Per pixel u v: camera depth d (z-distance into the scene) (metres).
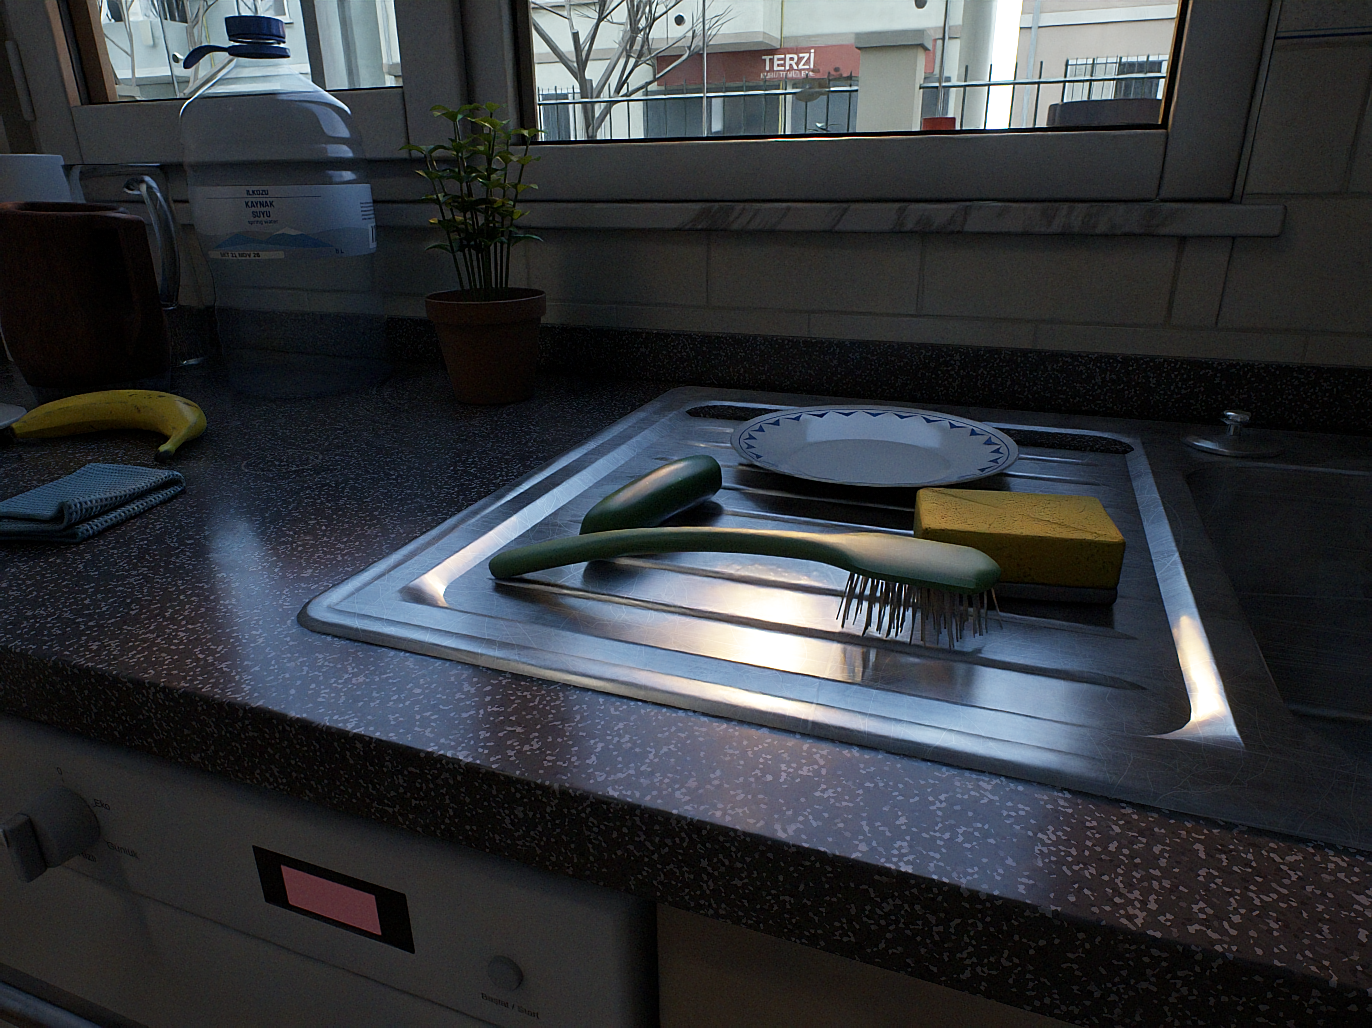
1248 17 0.672
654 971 0.396
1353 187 0.659
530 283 0.935
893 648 0.396
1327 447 0.652
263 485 0.606
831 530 0.529
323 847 0.405
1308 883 0.259
